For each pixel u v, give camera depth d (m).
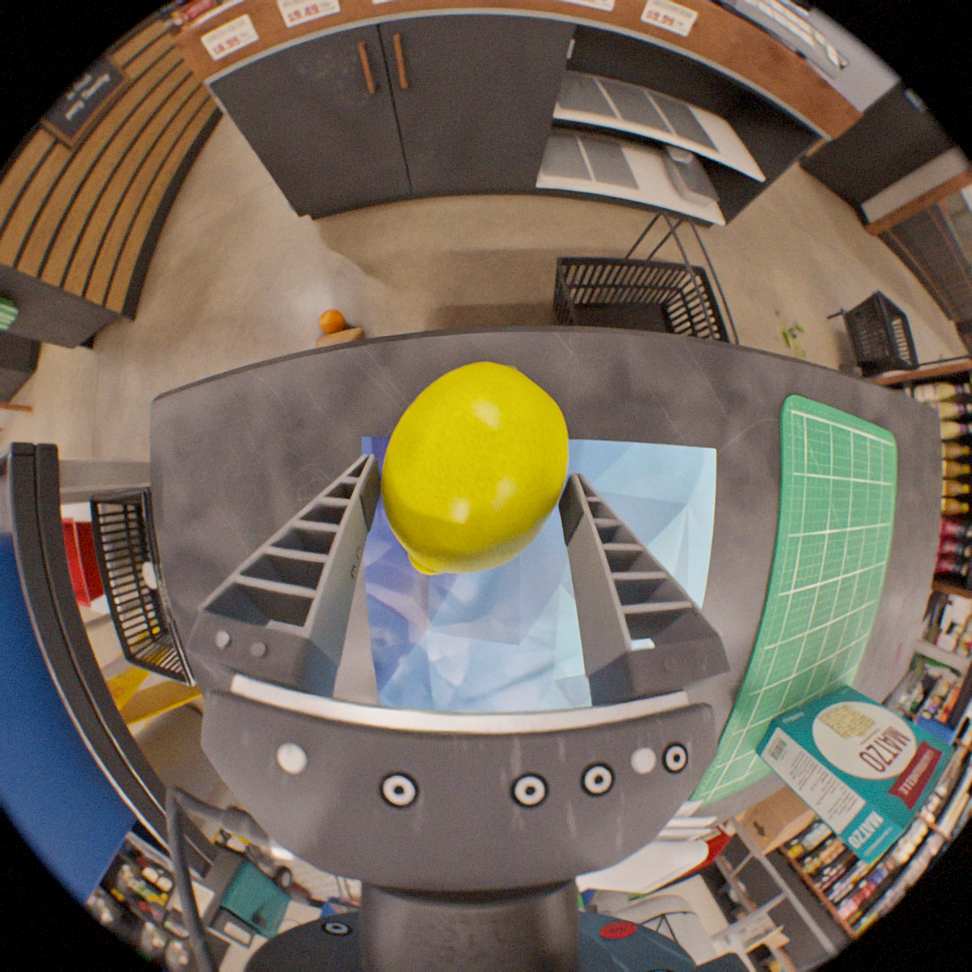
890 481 0.195
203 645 0.054
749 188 0.592
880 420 0.193
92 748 0.085
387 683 0.180
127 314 0.747
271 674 0.055
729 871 0.827
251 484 0.170
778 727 0.186
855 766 0.091
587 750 0.052
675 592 0.090
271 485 0.171
